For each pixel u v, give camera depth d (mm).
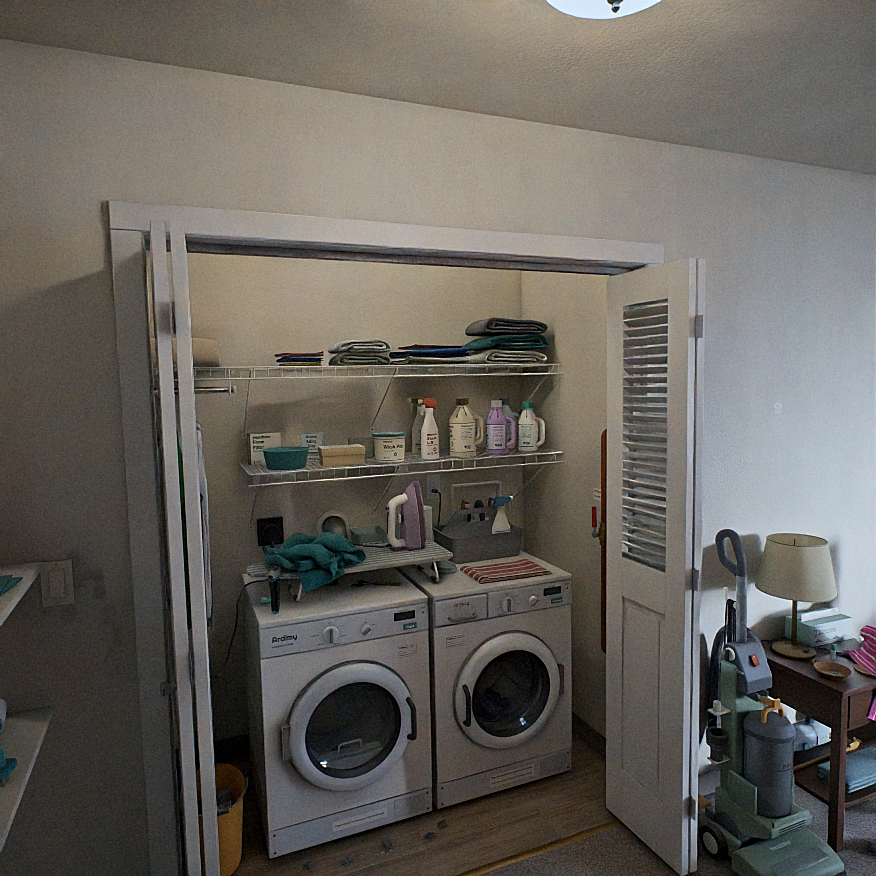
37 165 1522
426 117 1882
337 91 1778
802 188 2483
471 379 3153
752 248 2406
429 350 2659
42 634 1597
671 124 2061
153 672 1687
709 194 2309
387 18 1427
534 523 3223
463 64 1642
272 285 2759
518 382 3256
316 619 2183
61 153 1539
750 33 1521
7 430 1537
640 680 2207
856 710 2161
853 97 1886
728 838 2136
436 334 3066
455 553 2730
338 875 2131
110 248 1593
